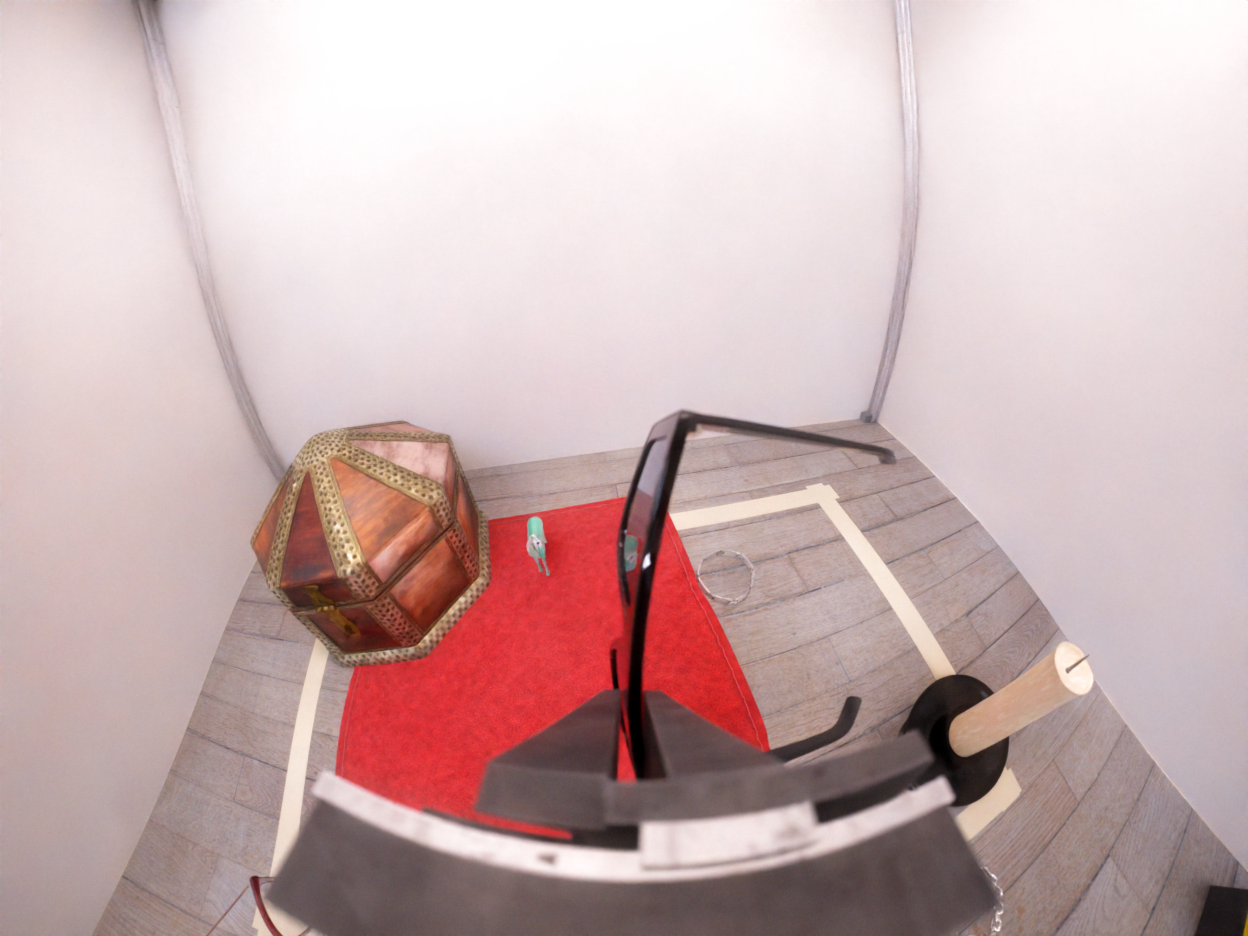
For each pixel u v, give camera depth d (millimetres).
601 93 307
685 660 324
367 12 142
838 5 201
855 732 239
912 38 207
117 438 140
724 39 262
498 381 514
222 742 155
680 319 508
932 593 343
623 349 521
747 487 530
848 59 266
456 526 353
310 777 174
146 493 183
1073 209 147
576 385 541
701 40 263
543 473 577
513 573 416
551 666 322
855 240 462
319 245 331
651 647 338
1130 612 129
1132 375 136
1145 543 124
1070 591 226
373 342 436
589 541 455
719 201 415
